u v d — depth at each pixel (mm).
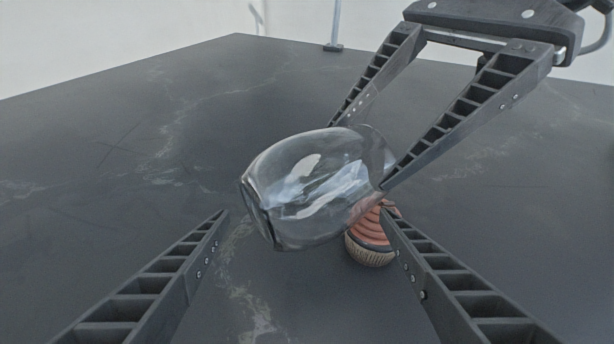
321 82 688
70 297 234
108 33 766
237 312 230
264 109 548
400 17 1173
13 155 391
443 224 320
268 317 228
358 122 520
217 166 391
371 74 245
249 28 1329
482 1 189
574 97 680
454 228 316
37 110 503
